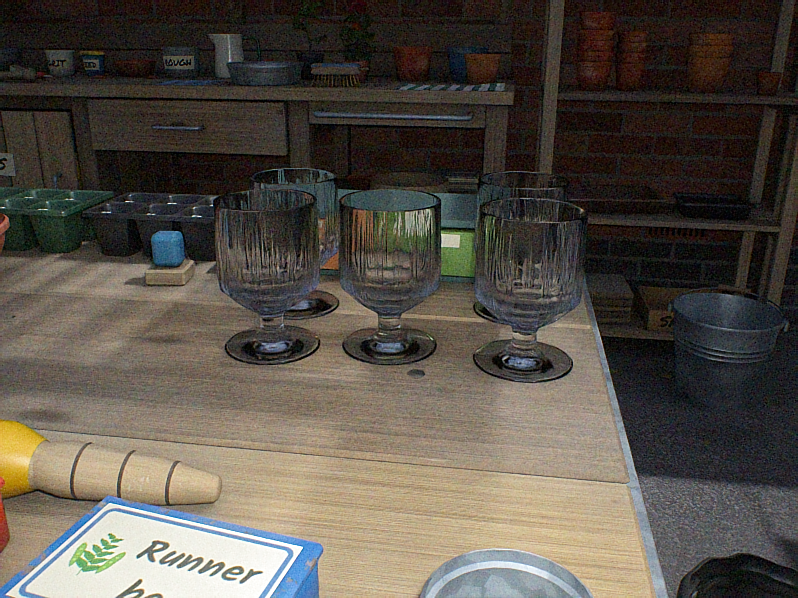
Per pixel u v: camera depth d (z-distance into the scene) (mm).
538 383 546
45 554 312
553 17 2115
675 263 2716
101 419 493
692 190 2621
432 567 360
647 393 2220
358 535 383
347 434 477
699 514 1669
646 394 2214
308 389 535
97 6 2731
